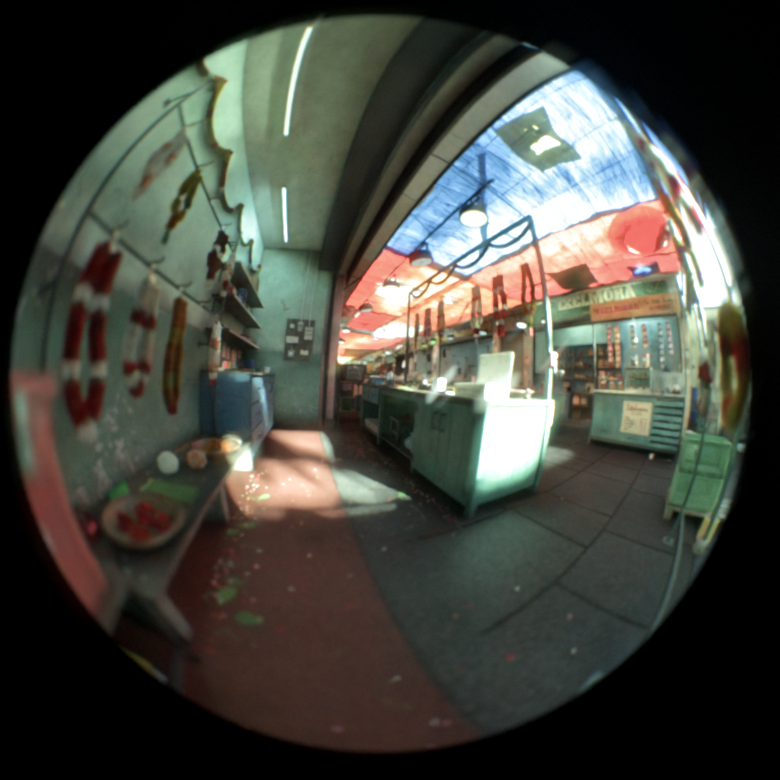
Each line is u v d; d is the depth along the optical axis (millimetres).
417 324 3575
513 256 2564
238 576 561
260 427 2081
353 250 2611
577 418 4490
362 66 367
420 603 561
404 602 570
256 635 318
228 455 1163
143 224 456
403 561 815
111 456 455
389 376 3248
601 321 3243
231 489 1239
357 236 2285
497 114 573
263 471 1635
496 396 1231
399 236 2647
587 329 4376
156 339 851
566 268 2348
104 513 243
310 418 3312
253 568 635
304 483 1548
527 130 658
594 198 963
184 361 1229
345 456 2251
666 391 1286
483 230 2189
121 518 292
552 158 817
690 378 1156
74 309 156
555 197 1258
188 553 561
